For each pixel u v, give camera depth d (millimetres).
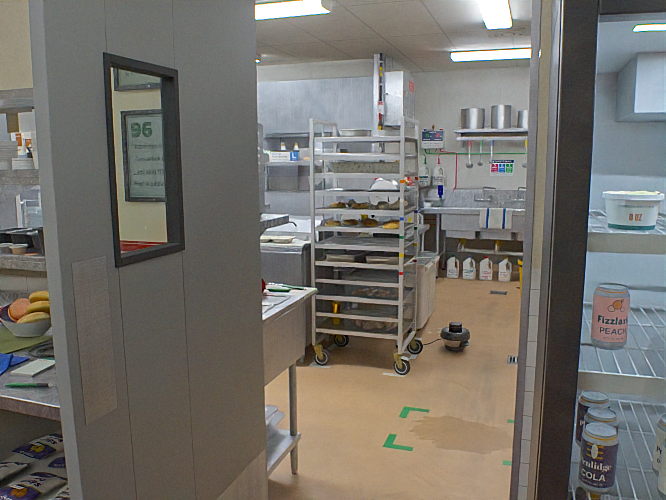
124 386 1309
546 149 1538
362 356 4447
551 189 996
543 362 970
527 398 1656
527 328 1622
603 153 1420
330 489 2629
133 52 1283
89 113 1164
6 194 2351
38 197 5656
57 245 1104
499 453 2941
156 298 1412
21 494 1643
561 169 855
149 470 1409
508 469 2783
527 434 1671
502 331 5066
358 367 4209
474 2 4313
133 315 1330
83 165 1157
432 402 3585
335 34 5442
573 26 820
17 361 1710
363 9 4532
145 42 1320
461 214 7087
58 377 1157
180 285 1508
